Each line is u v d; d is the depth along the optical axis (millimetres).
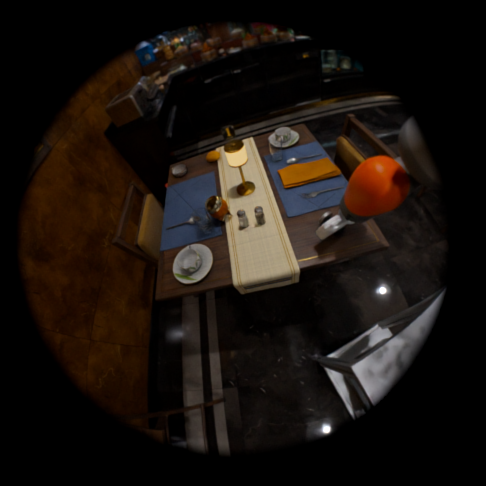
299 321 1225
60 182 914
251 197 889
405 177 353
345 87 2315
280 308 1301
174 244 860
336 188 777
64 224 900
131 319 1212
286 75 2178
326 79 2217
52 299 743
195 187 1037
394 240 1314
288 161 943
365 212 434
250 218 825
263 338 1229
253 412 1015
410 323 448
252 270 693
